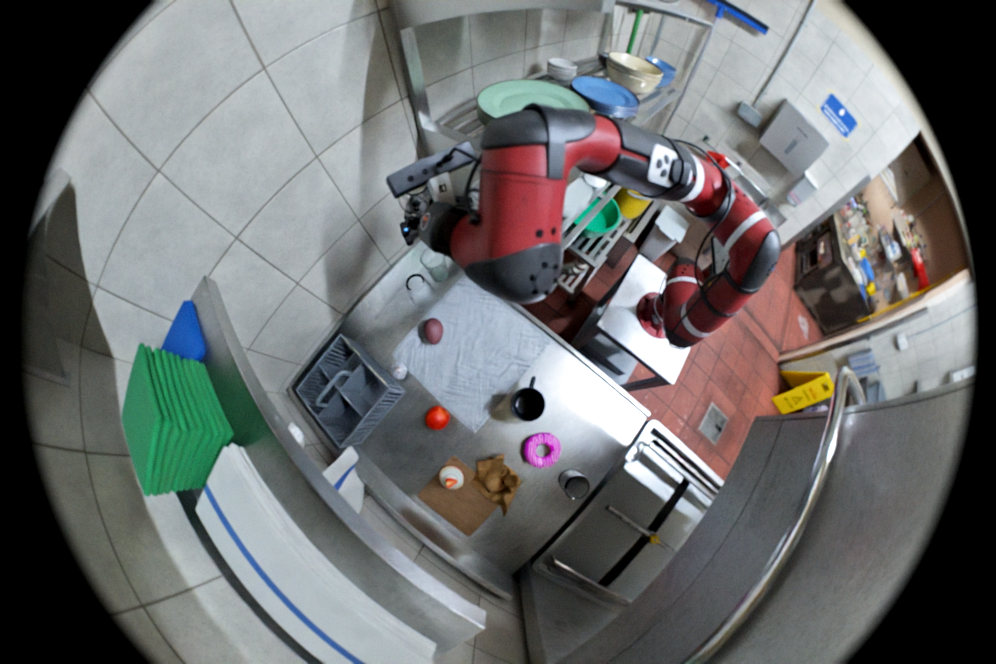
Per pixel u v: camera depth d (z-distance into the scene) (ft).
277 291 1.525
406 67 1.060
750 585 0.479
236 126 0.622
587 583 2.025
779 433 0.949
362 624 0.452
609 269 6.017
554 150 0.631
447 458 2.393
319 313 2.054
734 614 0.377
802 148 1.680
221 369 0.766
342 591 0.520
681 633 0.541
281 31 0.411
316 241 1.578
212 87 0.369
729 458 4.773
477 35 1.163
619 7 1.464
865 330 2.254
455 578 1.700
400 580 0.596
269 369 1.845
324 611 0.453
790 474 0.711
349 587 0.556
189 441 0.483
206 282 0.880
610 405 2.510
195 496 0.599
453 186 2.402
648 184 0.894
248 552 0.485
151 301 0.644
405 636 0.488
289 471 0.679
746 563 0.595
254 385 0.797
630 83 1.562
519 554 2.127
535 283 0.848
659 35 1.991
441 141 1.563
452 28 1.010
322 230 1.563
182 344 0.738
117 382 0.424
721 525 0.921
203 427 0.546
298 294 1.723
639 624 0.776
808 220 2.549
